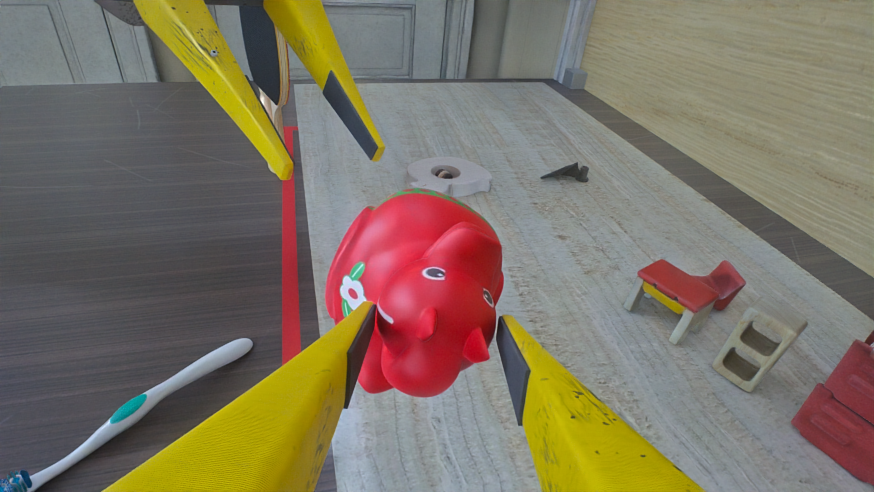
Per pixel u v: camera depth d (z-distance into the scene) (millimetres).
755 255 554
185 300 428
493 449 330
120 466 302
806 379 402
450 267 149
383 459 319
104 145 667
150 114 768
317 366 98
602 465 70
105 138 686
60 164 615
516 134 803
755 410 372
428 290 142
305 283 459
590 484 68
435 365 140
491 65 1714
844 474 331
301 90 907
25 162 613
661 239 567
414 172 618
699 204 647
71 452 306
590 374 391
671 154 785
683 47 772
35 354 367
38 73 1374
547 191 645
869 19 513
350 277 185
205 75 198
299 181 621
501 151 741
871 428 312
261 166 647
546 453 90
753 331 385
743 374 387
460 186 605
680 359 411
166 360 373
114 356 372
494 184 650
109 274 449
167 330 398
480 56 1683
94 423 324
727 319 458
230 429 70
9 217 512
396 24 1552
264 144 188
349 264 186
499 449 331
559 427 85
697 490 66
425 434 336
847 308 485
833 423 332
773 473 328
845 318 471
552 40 1356
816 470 332
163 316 410
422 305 140
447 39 1618
